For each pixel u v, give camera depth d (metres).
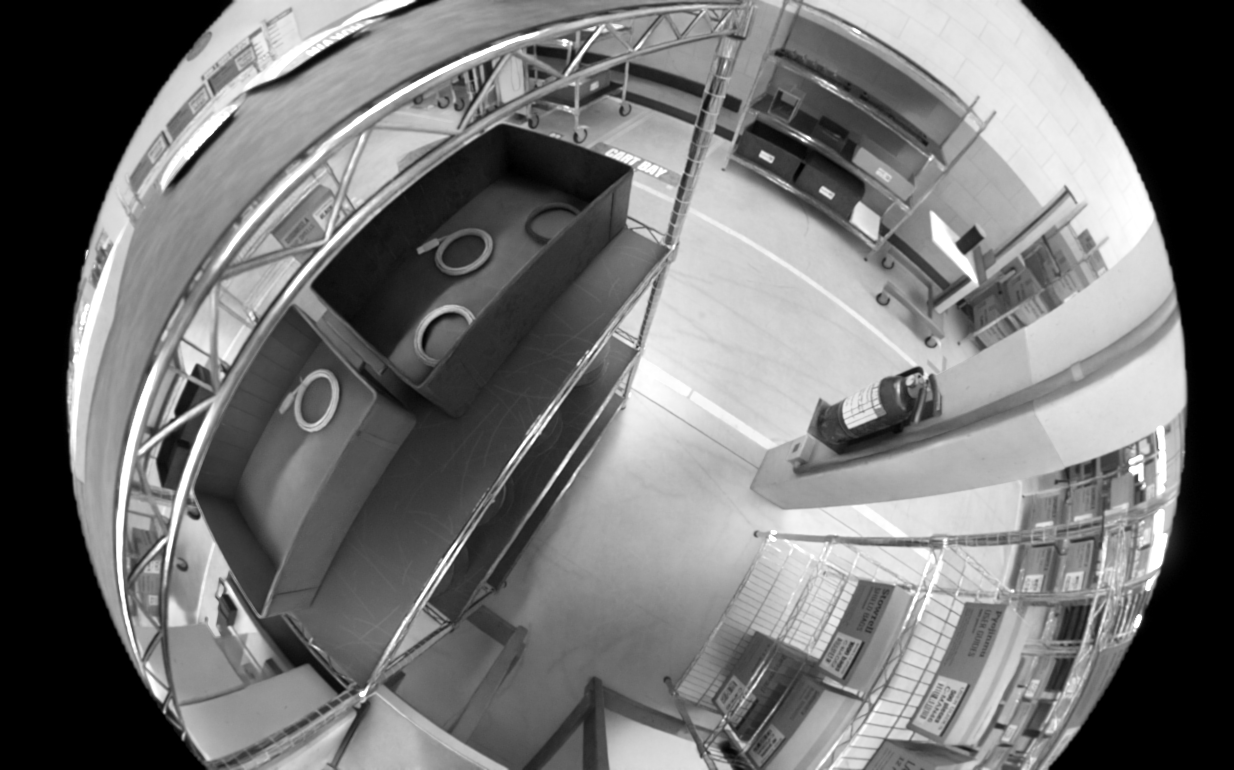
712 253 1.805
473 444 0.424
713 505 1.394
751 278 1.780
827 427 0.826
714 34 0.180
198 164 0.060
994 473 0.438
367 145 1.985
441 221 0.507
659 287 0.668
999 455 0.402
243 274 1.508
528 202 0.543
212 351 0.054
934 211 1.641
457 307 0.458
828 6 0.913
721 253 1.813
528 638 1.154
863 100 1.158
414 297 0.467
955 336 1.916
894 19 0.731
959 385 0.512
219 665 0.151
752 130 1.926
